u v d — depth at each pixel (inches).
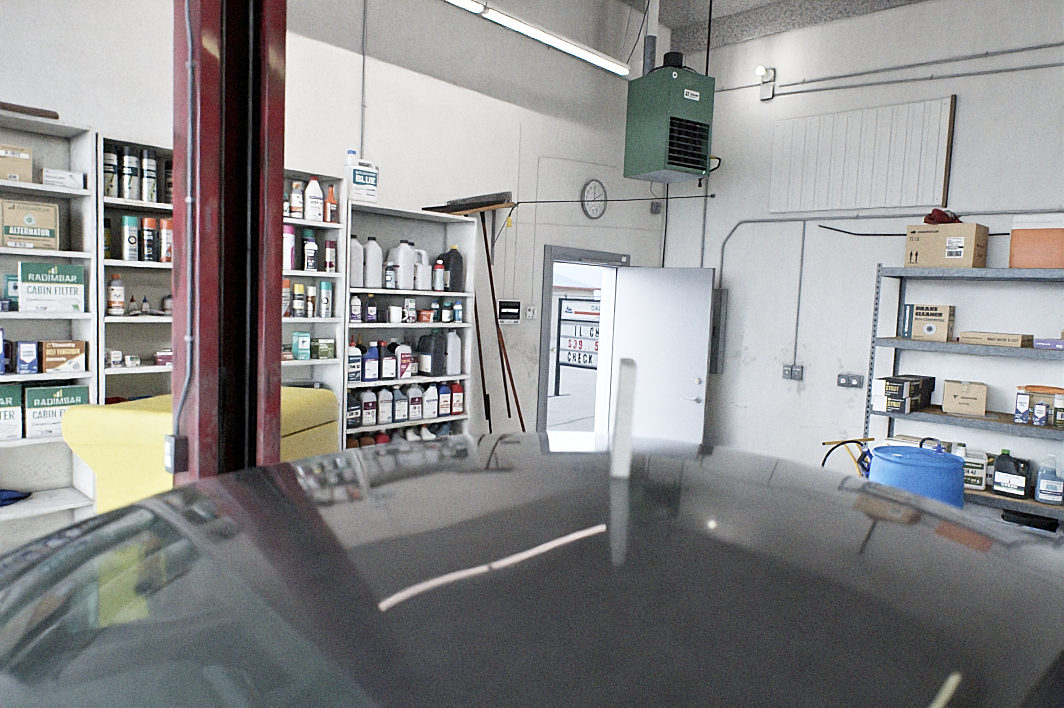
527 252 217.72
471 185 198.79
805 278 234.98
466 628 30.51
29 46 122.39
